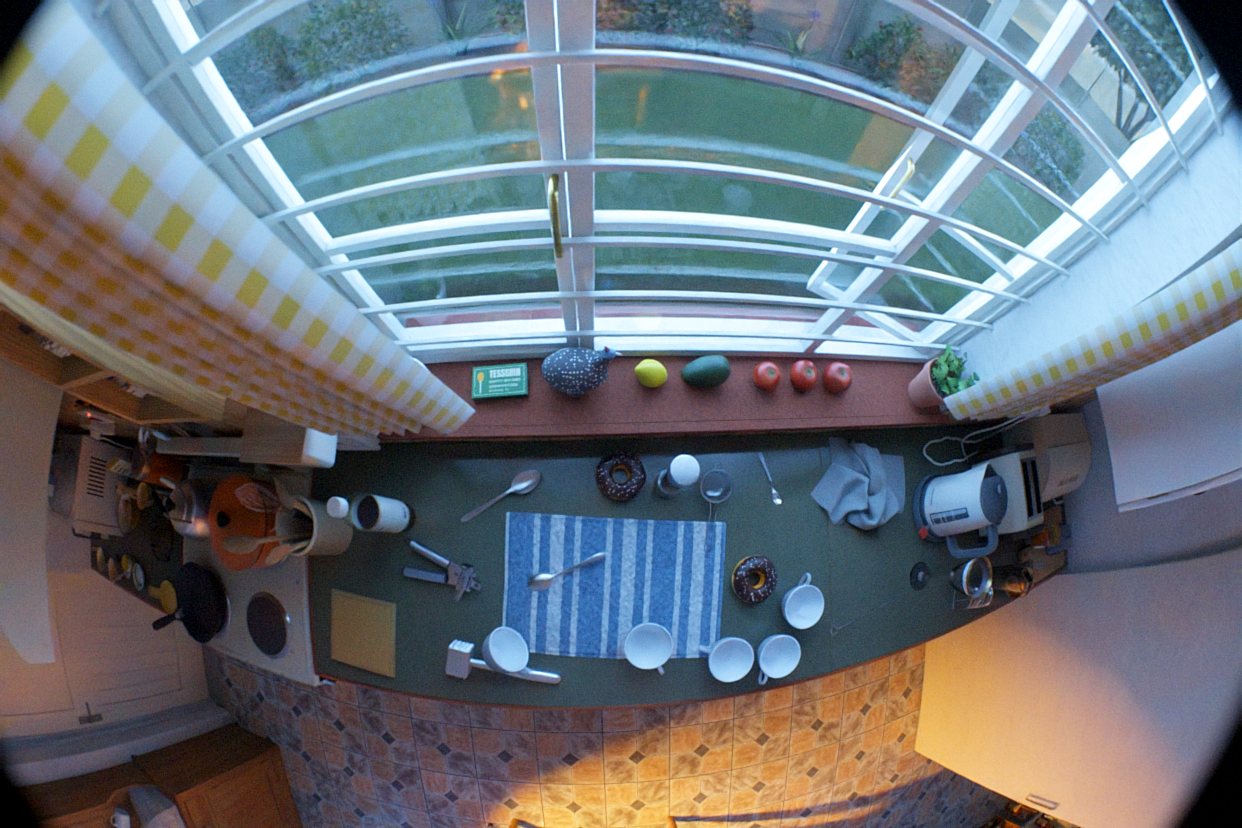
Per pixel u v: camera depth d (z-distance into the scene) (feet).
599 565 2.649
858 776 4.299
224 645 2.232
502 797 4.269
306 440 1.715
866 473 2.742
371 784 4.108
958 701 3.777
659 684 2.422
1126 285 0.804
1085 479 2.483
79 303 0.301
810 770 4.419
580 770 4.492
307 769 4.008
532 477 2.808
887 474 2.877
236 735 3.693
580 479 2.826
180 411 1.064
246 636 2.298
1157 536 1.233
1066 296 1.289
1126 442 0.966
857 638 2.500
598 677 2.430
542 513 2.750
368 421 1.532
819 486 2.844
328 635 2.390
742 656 2.403
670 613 2.563
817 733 4.635
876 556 2.690
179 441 2.270
